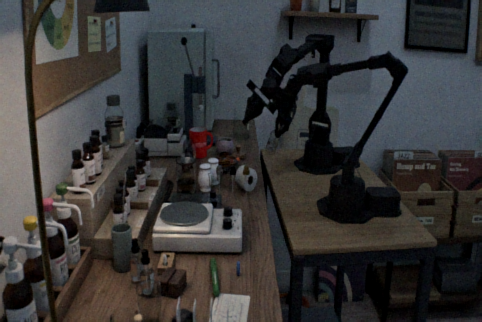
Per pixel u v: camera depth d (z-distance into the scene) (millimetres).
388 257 1255
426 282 1284
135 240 997
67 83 1208
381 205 1416
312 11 2332
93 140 1191
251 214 1372
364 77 2505
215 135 2208
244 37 2449
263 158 1964
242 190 1551
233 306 939
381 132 2575
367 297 2700
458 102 2542
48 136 1107
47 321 793
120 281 1015
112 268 1065
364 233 1307
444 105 2545
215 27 2435
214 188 1564
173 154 1875
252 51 2466
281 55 1538
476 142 2598
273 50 2467
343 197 1396
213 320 894
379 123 2564
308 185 1667
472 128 2578
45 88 1058
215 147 2020
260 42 2456
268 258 1130
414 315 1332
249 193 1527
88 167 1137
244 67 2485
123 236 1030
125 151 1427
